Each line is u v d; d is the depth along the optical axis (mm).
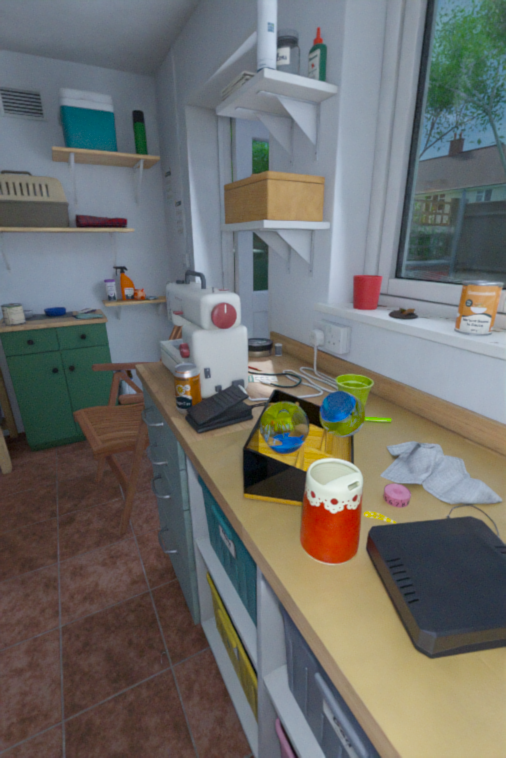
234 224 1176
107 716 1059
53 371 2258
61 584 1479
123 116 2366
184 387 889
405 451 725
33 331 2165
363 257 1203
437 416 871
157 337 2939
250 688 924
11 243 2300
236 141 2113
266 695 760
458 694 346
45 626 1313
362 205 1136
